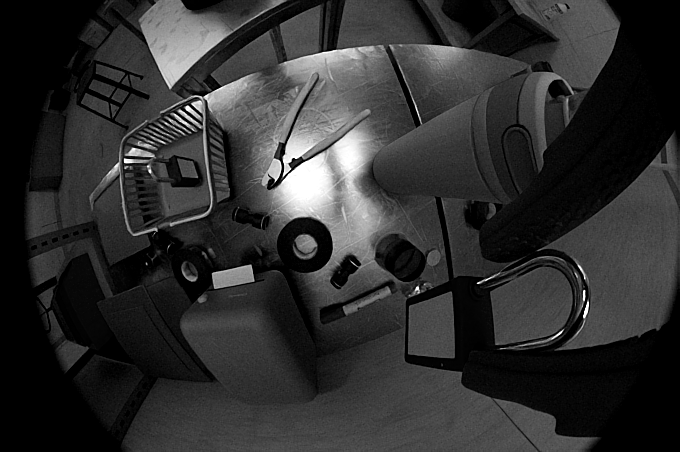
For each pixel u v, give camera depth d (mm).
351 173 268
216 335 136
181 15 136
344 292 292
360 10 1019
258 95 227
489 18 821
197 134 210
